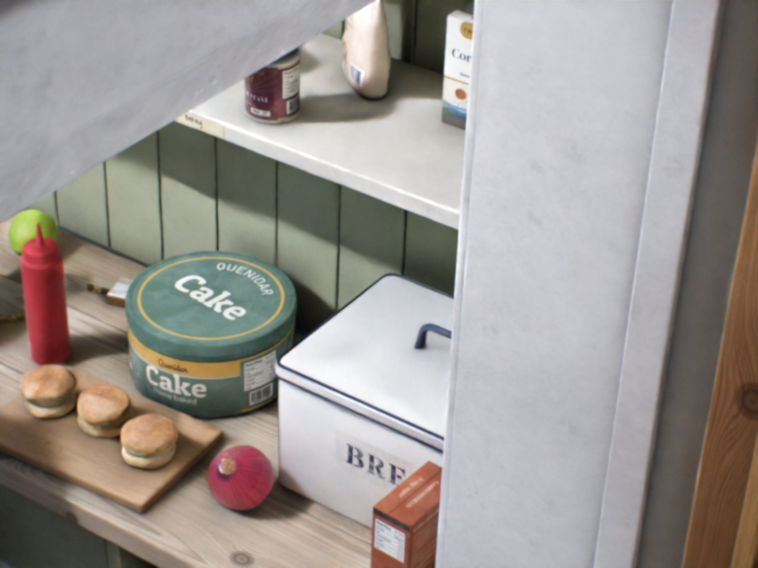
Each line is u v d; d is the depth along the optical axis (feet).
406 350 6.735
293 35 1.986
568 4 3.911
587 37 3.923
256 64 1.955
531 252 4.307
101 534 6.883
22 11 1.574
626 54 3.886
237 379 7.252
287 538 6.763
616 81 3.934
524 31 4.013
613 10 3.852
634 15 3.828
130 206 8.134
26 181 1.676
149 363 7.285
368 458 6.622
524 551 4.819
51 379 7.187
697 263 4.040
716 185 3.911
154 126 1.839
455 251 7.112
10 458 7.091
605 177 4.075
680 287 4.099
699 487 4.145
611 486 4.465
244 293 7.446
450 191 6.006
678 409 4.274
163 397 7.336
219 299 7.403
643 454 4.352
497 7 4.025
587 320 4.307
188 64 1.805
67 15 1.622
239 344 7.152
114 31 1.687
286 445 6.865
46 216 8.214
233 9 1.838
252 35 1.886
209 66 1.848
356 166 6.121
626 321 4.238
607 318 4.268
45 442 7.089
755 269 3.770
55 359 7.588
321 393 6.584
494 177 4.264
